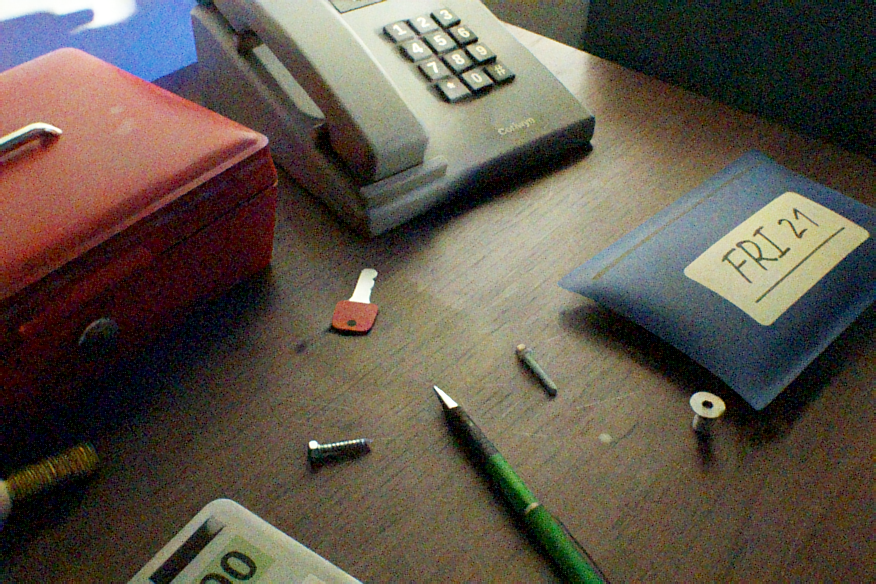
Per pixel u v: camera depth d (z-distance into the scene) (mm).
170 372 460
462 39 633
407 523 398
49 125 460
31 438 426
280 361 468
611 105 673
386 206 538
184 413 440
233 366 464
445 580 378
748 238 513
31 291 390
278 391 453
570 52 733
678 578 382
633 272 498
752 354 456
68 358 423
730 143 639
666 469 424
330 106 532
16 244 398
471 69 623
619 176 604
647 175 605
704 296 480
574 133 614
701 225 525
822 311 483
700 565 387
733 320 469
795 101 667
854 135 652
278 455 423
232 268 494
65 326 411
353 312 493
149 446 425
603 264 511
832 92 647
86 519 394
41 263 394
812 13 629
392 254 535
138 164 447
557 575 381
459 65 617
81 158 449
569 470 422
